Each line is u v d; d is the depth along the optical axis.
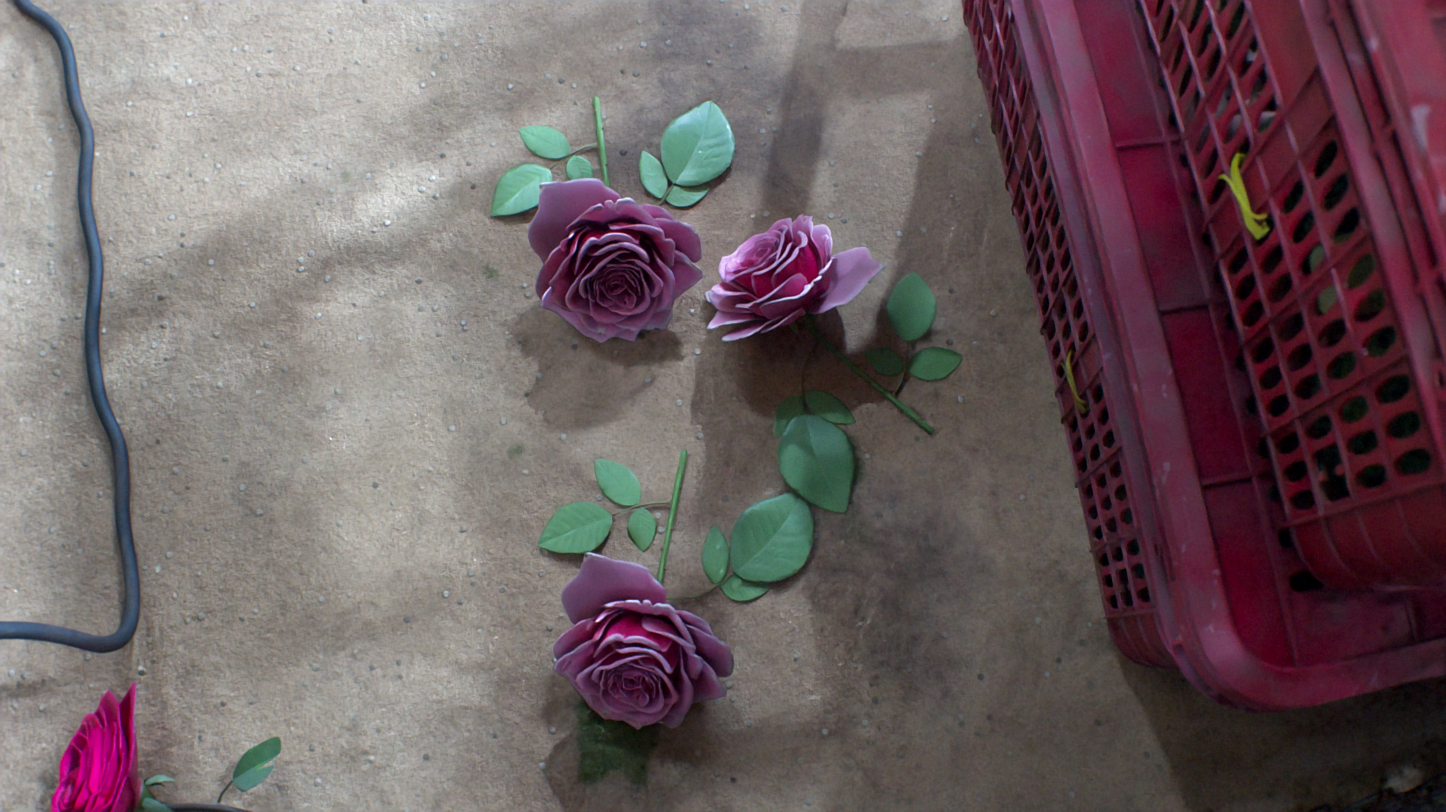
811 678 1.148
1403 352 0.627
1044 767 1.140
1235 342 0.881
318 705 1.116
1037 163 1.121
